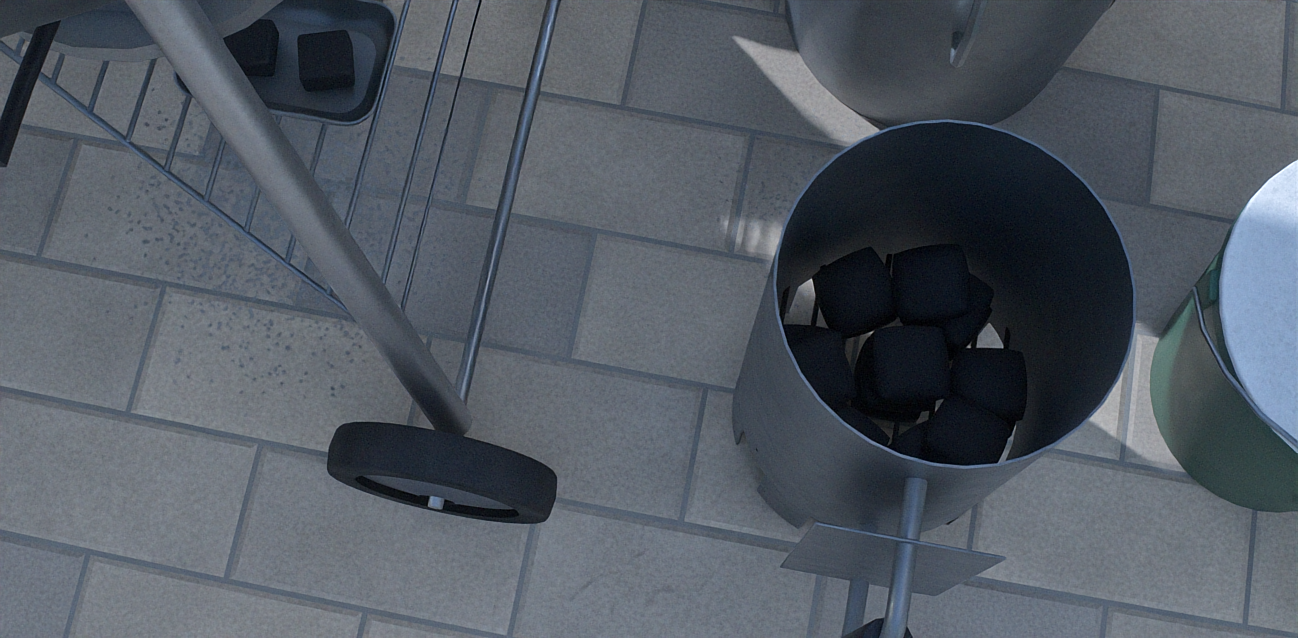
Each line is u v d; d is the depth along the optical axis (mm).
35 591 1010
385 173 1103
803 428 814
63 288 1073
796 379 766
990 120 1109
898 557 765
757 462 984
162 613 1008
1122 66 1140
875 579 909
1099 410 1062
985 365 933
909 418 952
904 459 746
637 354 1067
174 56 638
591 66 1131
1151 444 1055
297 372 1058
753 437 959
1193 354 944
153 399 1051
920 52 987
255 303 1072
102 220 1088
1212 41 1148
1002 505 1041
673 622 1014
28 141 1105
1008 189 854
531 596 1017
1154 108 1131
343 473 940
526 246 1089
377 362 1062
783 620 1016
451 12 943
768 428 896
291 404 1052
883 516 897
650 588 1020
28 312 1067
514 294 1078
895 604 758
